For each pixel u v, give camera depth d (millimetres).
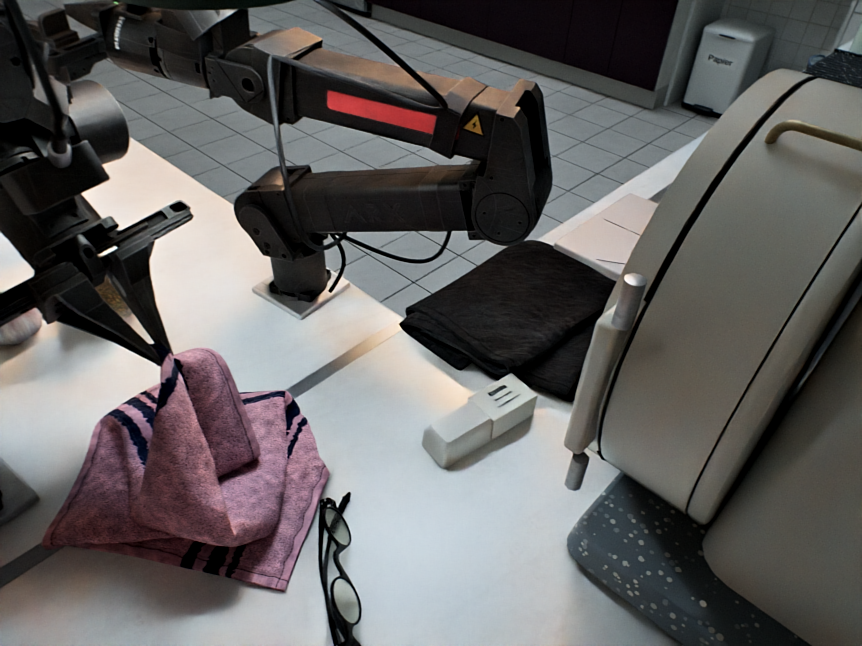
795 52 3424
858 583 370
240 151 2992
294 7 4903
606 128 3361
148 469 444
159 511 452
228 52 565
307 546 496
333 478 545
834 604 388
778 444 380
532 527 516
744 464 408
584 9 3522
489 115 508
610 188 2852
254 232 653
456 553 496
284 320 701
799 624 414
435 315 669
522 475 555
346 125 558
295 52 541
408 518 518
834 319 369
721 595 441
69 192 363
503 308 680
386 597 467
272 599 463
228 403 507
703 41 3391
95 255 429
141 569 476
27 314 643
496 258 758
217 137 3097
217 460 507
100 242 446
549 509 530
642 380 354
